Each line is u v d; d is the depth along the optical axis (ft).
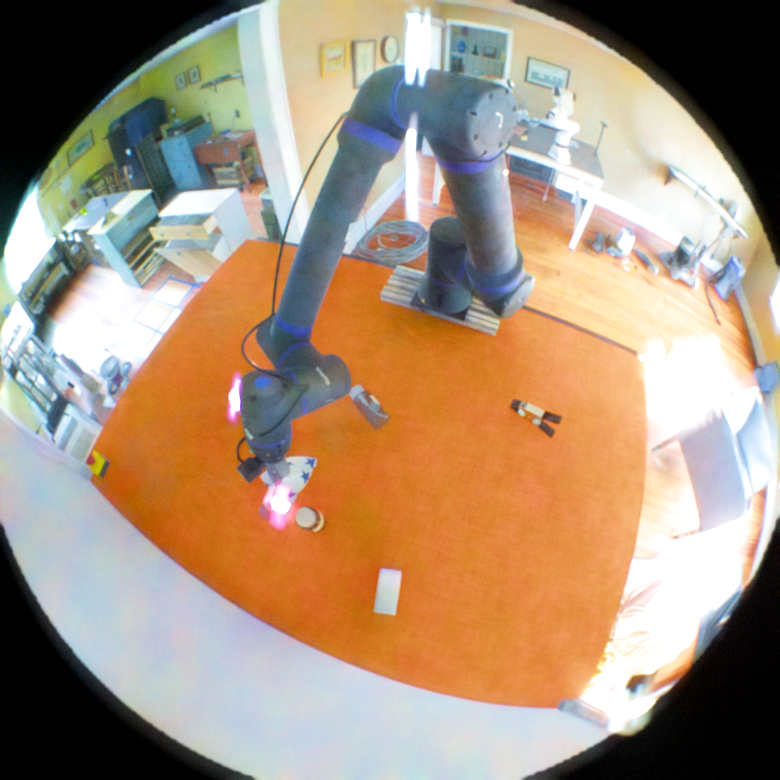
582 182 9.455
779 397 5.158
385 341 3.694
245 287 4.182
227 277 4.306
